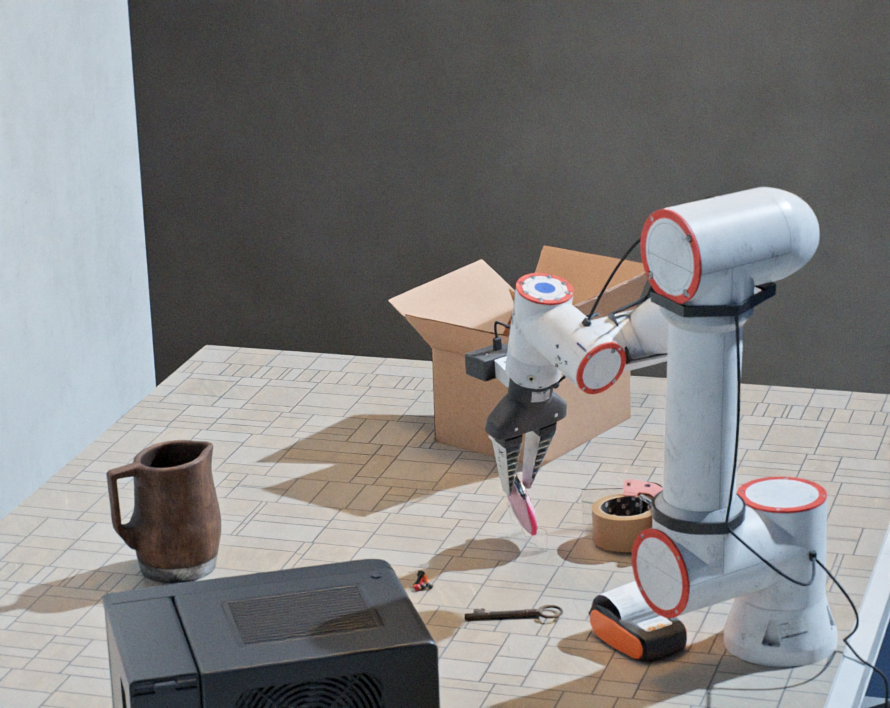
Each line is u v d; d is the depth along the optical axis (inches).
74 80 175.92
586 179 240.06
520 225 243.49
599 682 129.09
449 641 134.15
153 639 118.46
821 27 228.96
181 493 140.59
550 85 238.03
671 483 125.36
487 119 240.92
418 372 173.96
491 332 152.66
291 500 153.17
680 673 129.75
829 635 130.94
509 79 238.99
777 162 234.22
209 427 165.30
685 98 234.73
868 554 142.91
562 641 133.71
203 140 250.08
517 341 138.11
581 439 160.06
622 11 233.73
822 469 155.03
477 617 136.38
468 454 159.30
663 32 233.27
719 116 234.36
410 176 245.07
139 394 190.52
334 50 243.05
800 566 129.02
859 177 232.48
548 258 166.96
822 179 233.54
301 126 246.61
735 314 120.63
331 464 158.47
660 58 234.16
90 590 141.79
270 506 152.39
